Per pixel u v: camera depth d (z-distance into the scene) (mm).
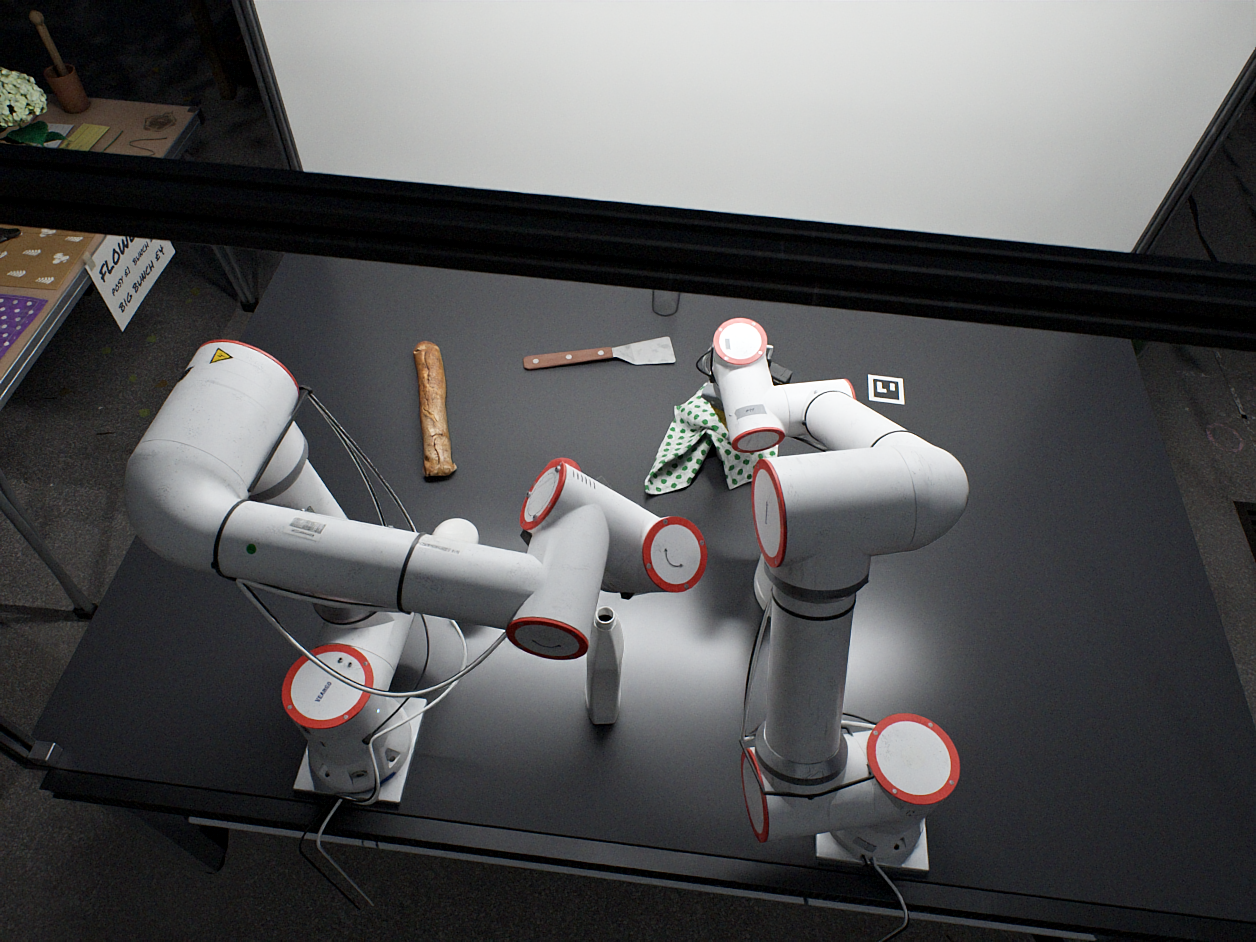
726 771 1325
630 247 417
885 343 1880
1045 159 1749
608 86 1734
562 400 1756
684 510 1607
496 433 1700
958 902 1228
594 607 847
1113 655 1459
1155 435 1749
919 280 413
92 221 442
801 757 1063
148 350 2790
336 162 1948
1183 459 2655
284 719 1351
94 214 442
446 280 1956
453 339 1847
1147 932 1212
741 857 1253
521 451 1676
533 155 1877
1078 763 1348
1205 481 2607
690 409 1682
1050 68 1607
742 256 413
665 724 1366
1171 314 419
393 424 1706
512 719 1363
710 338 1873
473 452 1671
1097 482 1674
